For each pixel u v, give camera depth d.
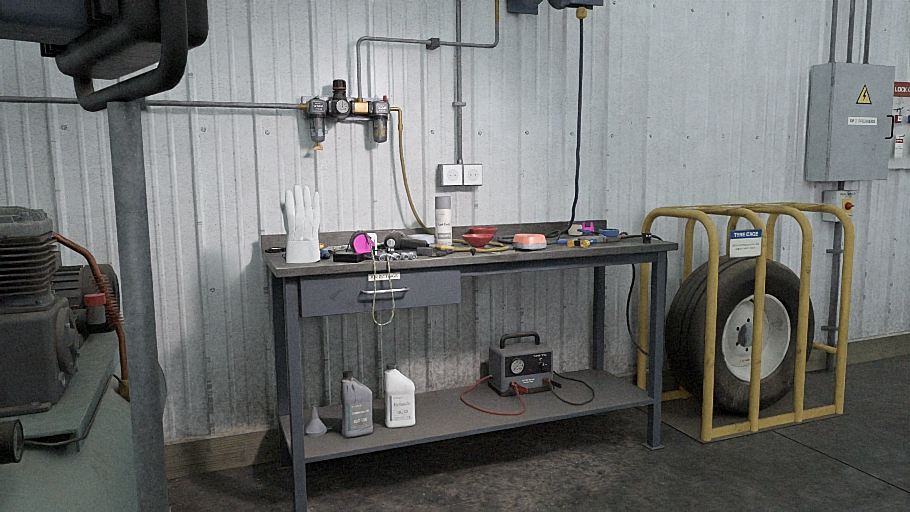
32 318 1.318
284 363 2.562
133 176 0.510
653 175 3.236
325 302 2.150
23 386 1.324
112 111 0.501
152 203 2.417
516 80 2.904
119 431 1.517
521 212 2.967
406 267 2.214
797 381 2.991
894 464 2.590
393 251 2.272
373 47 2.637
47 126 2.266
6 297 1.355
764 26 3.387
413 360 2.874
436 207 2.549
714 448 2.754
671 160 3.266
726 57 3.319
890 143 3.785
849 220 3.007
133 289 0.519
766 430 2.922
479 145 2.873
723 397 2.985
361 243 2.213
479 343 2.984
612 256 2.573
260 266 2.583
